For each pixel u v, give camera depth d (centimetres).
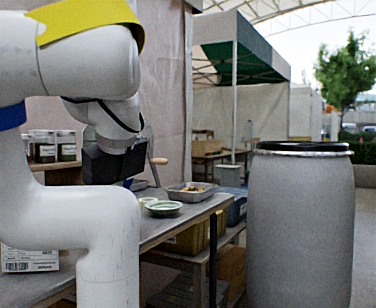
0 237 35.9
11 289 41.6
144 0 171.9
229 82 645.0
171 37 193.2
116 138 55.6
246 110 636.3
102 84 30.2
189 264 125.9
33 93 30.8
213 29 331.3
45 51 27.8
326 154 130.6
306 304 133.1
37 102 117.4
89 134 111.8
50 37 27.7
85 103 52.2
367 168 566.6
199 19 338.0
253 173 149.0
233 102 327.5
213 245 102.5
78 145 134.6
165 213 76.9
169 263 130.3
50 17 28.4
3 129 31.4
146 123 176.9
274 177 136.7
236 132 649.2
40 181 119.6
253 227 147.2
